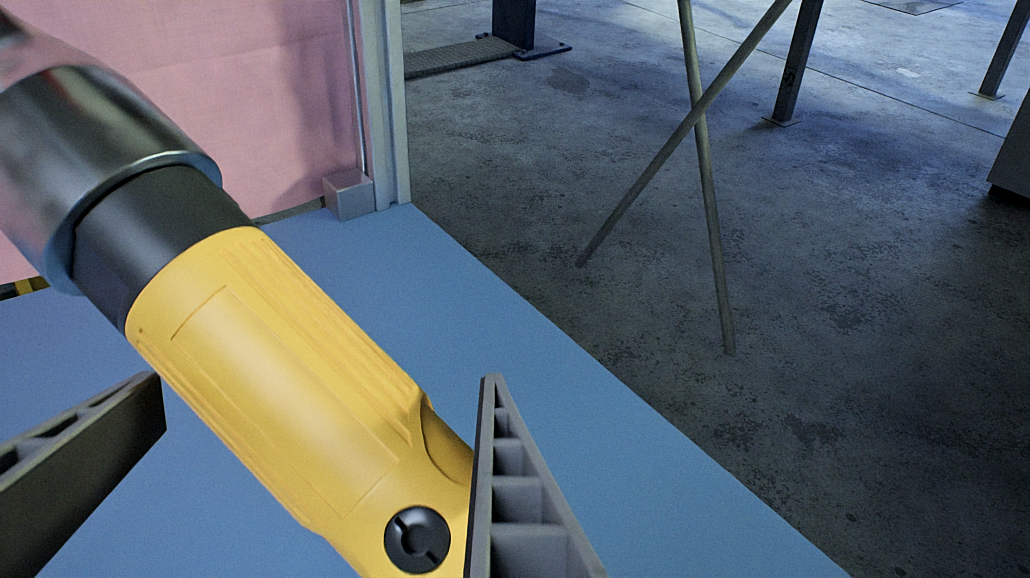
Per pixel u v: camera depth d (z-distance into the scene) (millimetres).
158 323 159
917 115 3229
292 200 755
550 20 4114
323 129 744
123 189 164
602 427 532
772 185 2643
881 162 2834
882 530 1476
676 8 4414
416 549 152
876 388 1810
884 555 1429
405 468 152
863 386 1813
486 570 99
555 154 2769
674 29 4078
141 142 167
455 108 3075
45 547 129
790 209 2509
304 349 158
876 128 3095
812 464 1606
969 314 2071
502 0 3619
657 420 540
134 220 162
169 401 534
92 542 440
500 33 3722
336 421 154
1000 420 1739
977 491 1566
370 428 154
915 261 2280
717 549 454
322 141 750
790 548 457
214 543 443
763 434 1671
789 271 2206
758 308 2051
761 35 1442
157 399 170
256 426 155
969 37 4195
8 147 161
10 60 174
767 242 2332
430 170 2624
